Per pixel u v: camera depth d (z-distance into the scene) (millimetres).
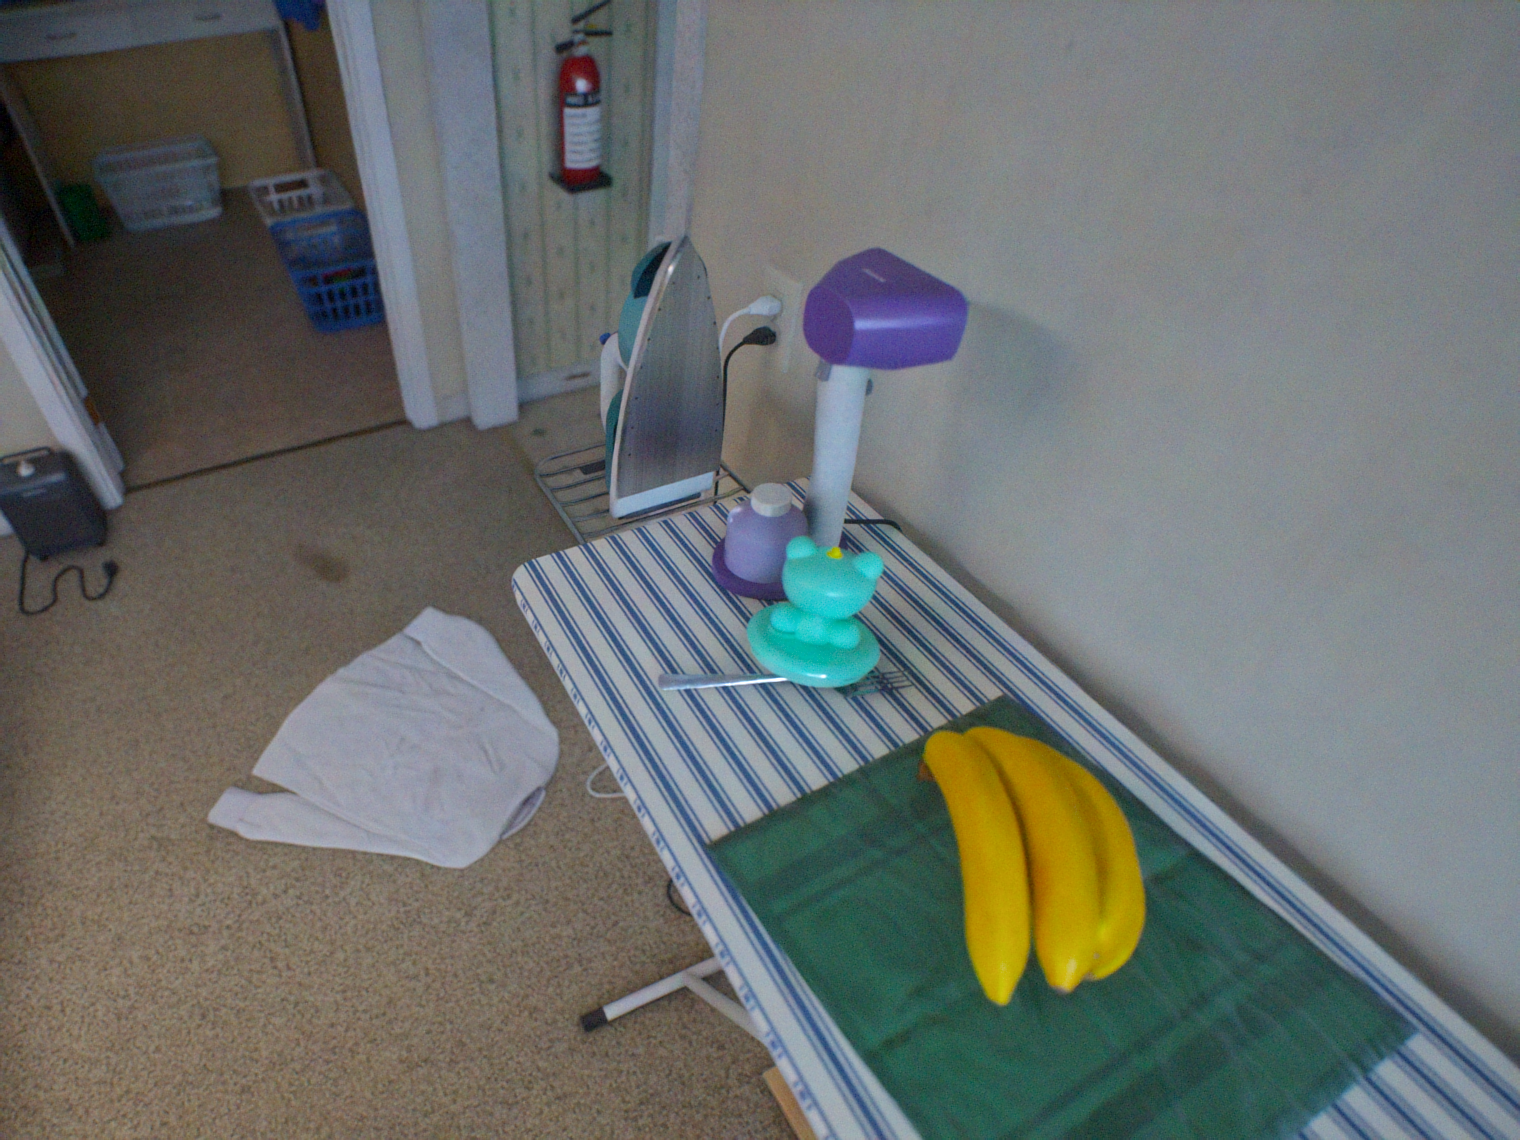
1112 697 713
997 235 680
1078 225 614
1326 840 583
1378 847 553
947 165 704
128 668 1938
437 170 2129
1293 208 489
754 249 993
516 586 785
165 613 2065
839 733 646
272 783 1691
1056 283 644
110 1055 1335
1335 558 525
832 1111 465
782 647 662
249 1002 1384
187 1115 1269
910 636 714
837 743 640
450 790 1649
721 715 664
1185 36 513
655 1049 1302
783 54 846
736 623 735
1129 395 617
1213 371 558
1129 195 573
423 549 2192
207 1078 1304
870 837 581
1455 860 514
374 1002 1374
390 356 2958
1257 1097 459
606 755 653
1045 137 616
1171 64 525
